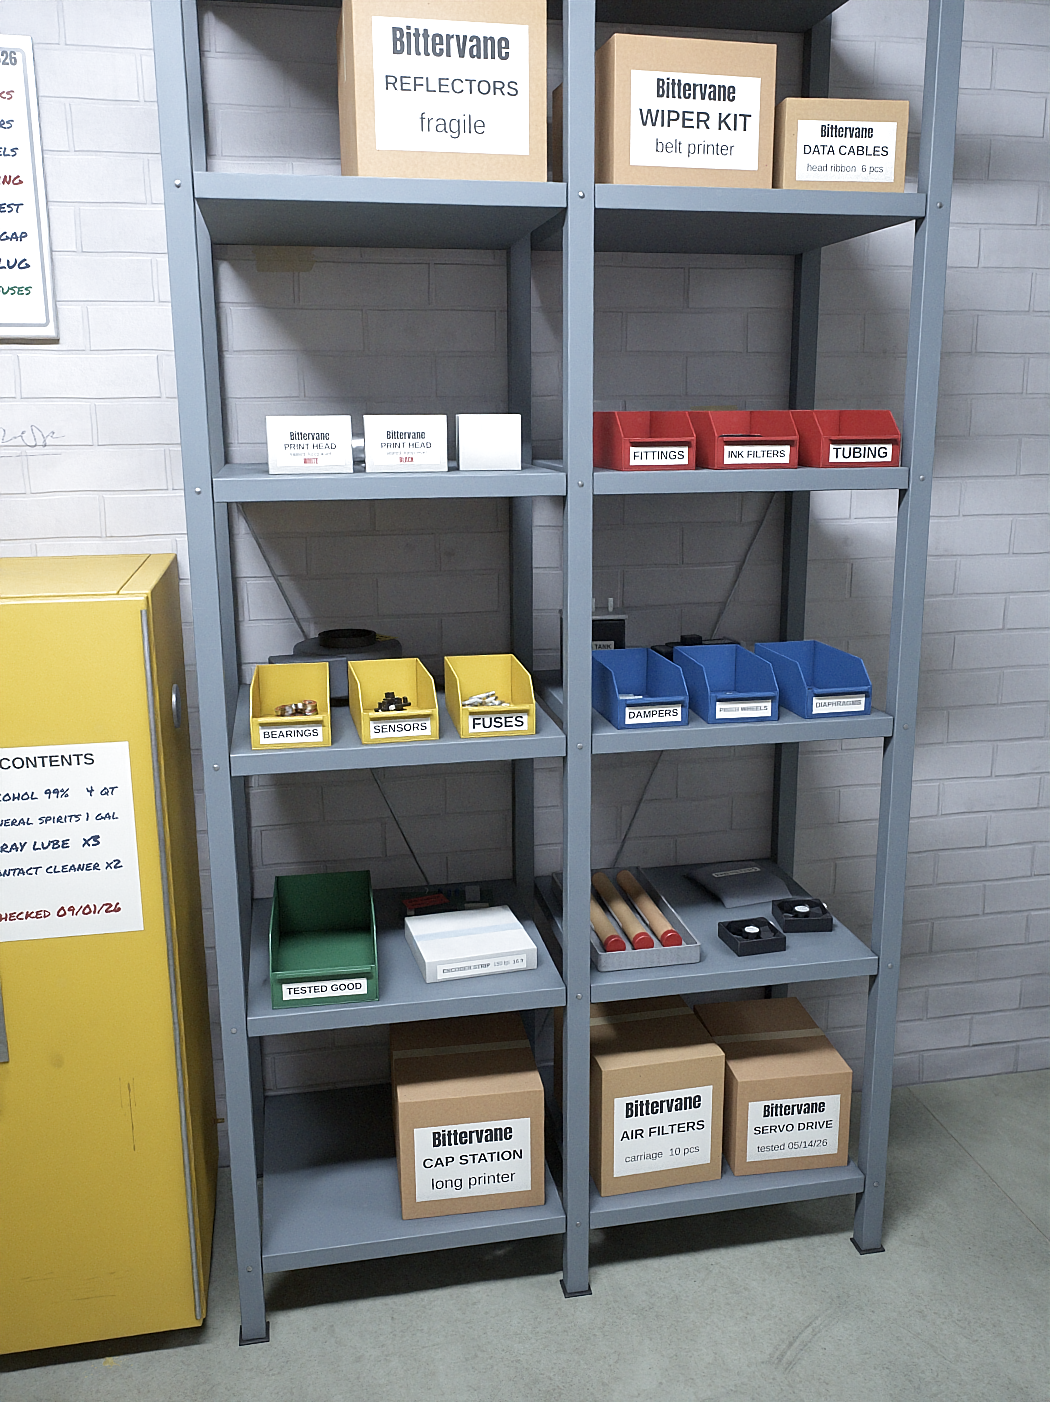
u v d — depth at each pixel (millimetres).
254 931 2001
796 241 1894
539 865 2237
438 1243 1856
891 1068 1943
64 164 1836
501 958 1842
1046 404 2232
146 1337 1838
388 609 2079
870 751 2318
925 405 1709
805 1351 1804
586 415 1620
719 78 1588
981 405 2208
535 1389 1737
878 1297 1912
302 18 1855
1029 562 2296
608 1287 1937
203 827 2100
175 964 1679
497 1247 2030
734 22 1935
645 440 1652
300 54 1866
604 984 1814
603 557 2133
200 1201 1830
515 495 1628
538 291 2012
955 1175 2213
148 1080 1693
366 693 1853
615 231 1774
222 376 1946
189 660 2033
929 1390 1731
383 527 2047
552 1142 2319
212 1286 1944
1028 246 2159
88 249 1868
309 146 1896
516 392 2003
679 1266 1983
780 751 2244
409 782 2154
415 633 2097
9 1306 1727
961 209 2121
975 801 2387
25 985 1630
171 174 1460
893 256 2116
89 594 1565
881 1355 1795
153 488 1962
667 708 1754
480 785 2181
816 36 1971
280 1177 1988
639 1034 1989
